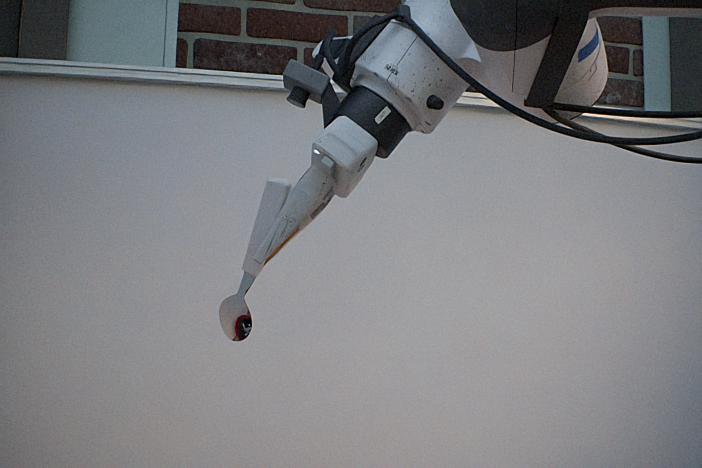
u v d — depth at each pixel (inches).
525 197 68.50
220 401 61.30
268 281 62.55
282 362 62.65
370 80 33.59
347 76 33.76
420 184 66.04
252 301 62.18
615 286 70.61
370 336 64.57
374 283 64.78
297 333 63.03
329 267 63.85
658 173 72.16
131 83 60.19
